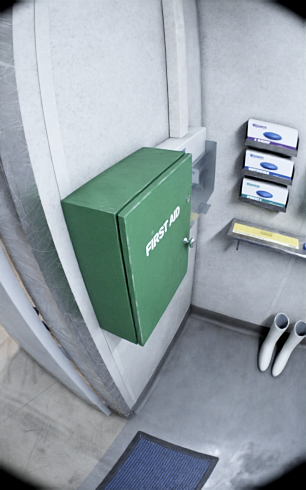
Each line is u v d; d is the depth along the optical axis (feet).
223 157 3.932
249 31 2.356
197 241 5.260
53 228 1.551
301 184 3.465
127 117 1.931
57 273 1.667
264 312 5.478
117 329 2.244
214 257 5.285
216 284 5.715
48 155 1.338
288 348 4.842
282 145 3.079
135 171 1.809
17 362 5.562
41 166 1.317
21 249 1.485
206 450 3.698
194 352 5.812
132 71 1.766
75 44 1.147
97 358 2.500
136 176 1.736
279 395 4.455
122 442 4.004
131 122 2.006
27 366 5.498
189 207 2.392
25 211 1.288
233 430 3.998
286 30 2.035
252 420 4.103
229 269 5.271
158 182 1.648
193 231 4.798
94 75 1.419
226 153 3.863
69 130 1.421
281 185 3.582
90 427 4.288
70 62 1.190
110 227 1.448
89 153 1.664
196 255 5.498
